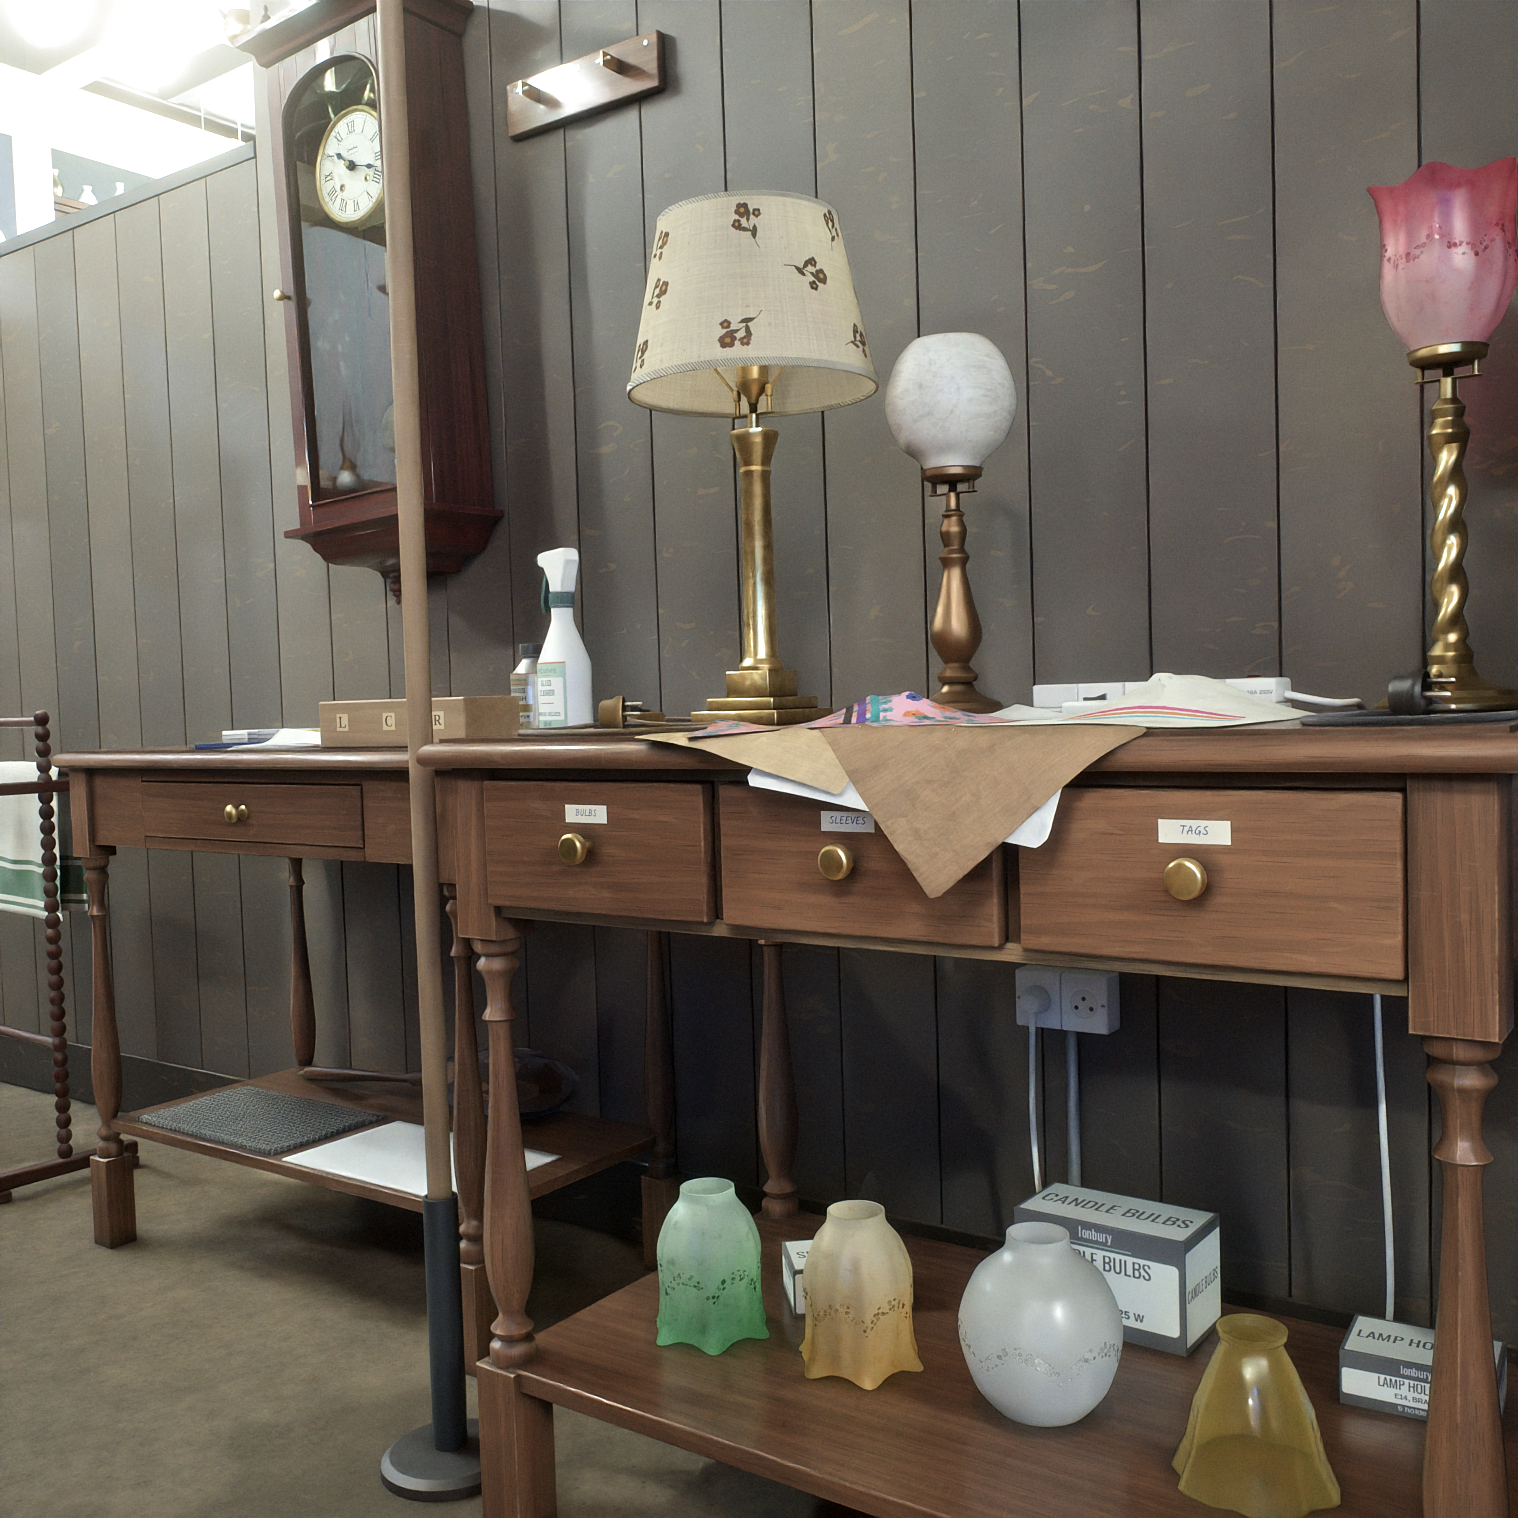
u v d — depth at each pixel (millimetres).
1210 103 1638
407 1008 2517
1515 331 1475
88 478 2997
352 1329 1951
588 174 2173
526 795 1365
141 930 2979
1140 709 1198
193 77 5728
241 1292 2087
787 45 1958
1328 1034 1621
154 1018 2970
